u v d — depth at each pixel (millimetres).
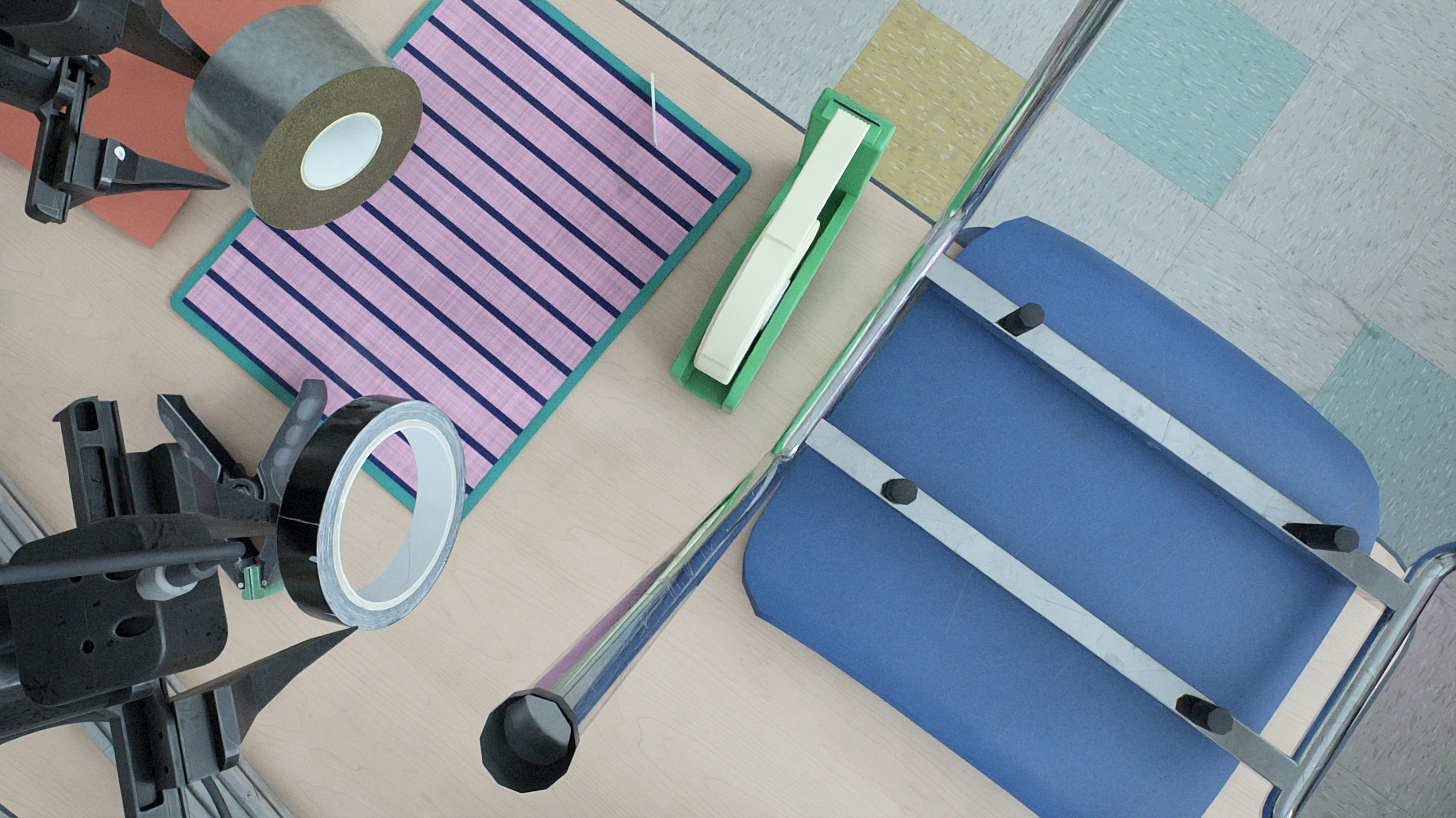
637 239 632
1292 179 1375
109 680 233
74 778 607
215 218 635
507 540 619
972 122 1381
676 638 615
